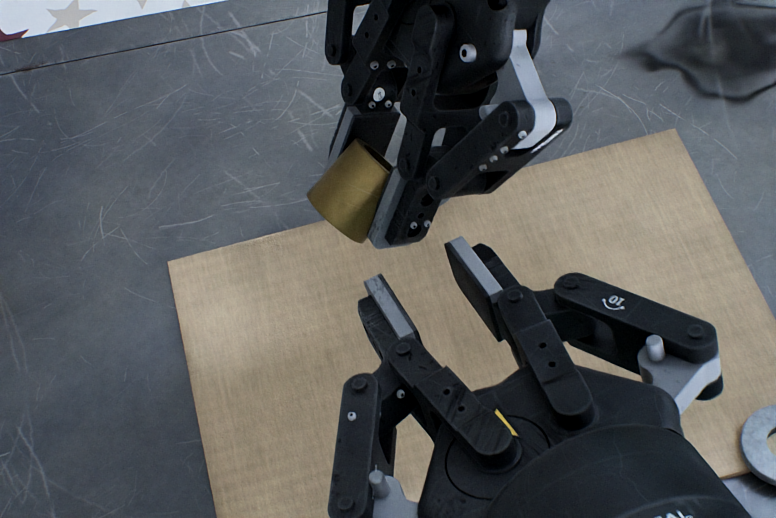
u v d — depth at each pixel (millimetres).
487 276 445
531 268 699
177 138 785
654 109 762
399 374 422
